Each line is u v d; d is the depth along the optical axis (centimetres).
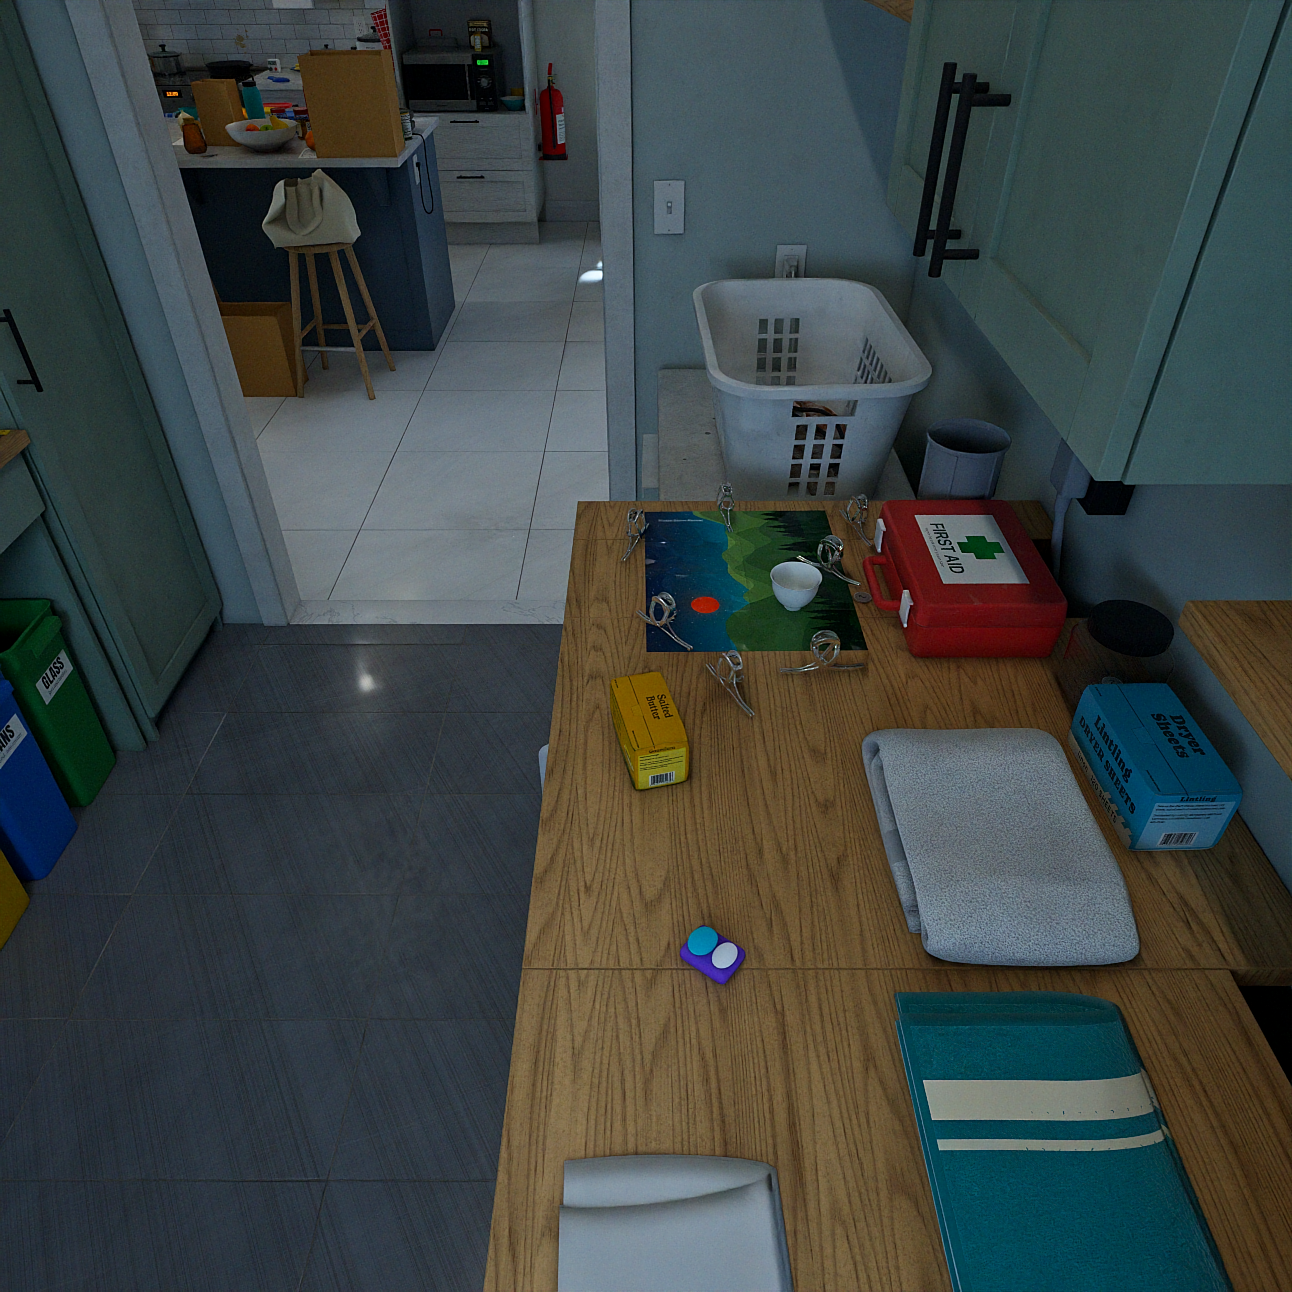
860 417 163.5
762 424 164.2
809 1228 70.1
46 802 216.1
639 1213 70.5
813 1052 80.8
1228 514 103.8
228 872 218.5
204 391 244.8
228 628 291.4
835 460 169.9
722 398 167.2
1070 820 93.9
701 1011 83.8
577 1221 70.1
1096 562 134.5
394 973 197.9
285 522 340.5
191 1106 176.3
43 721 216.0
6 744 201.8
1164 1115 76.5
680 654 123.2
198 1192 164.6
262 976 197.5
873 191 216.2
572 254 593.5
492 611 297.1
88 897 213.1
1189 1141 74.9
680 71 201.6
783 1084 78.6
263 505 273.2
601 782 105.4
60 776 226.7
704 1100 77.6
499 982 196.2
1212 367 60.9
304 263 443.2
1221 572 105.0
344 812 232.7
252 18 580.6
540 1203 71.5
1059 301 73.8
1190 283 58.0
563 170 633.8
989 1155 72.0
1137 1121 74.2
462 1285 153.4
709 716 113.9
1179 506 113.4
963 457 135.7
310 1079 180.2
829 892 93.7
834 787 104.7
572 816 101.6
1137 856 97.1
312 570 316.3
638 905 92.6
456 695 266.6
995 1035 79.6
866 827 100.2
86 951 202.3
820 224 220.6
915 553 126.3
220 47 590.0
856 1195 71.9
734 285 201.5
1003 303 83.4
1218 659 65.2
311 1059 183.3
